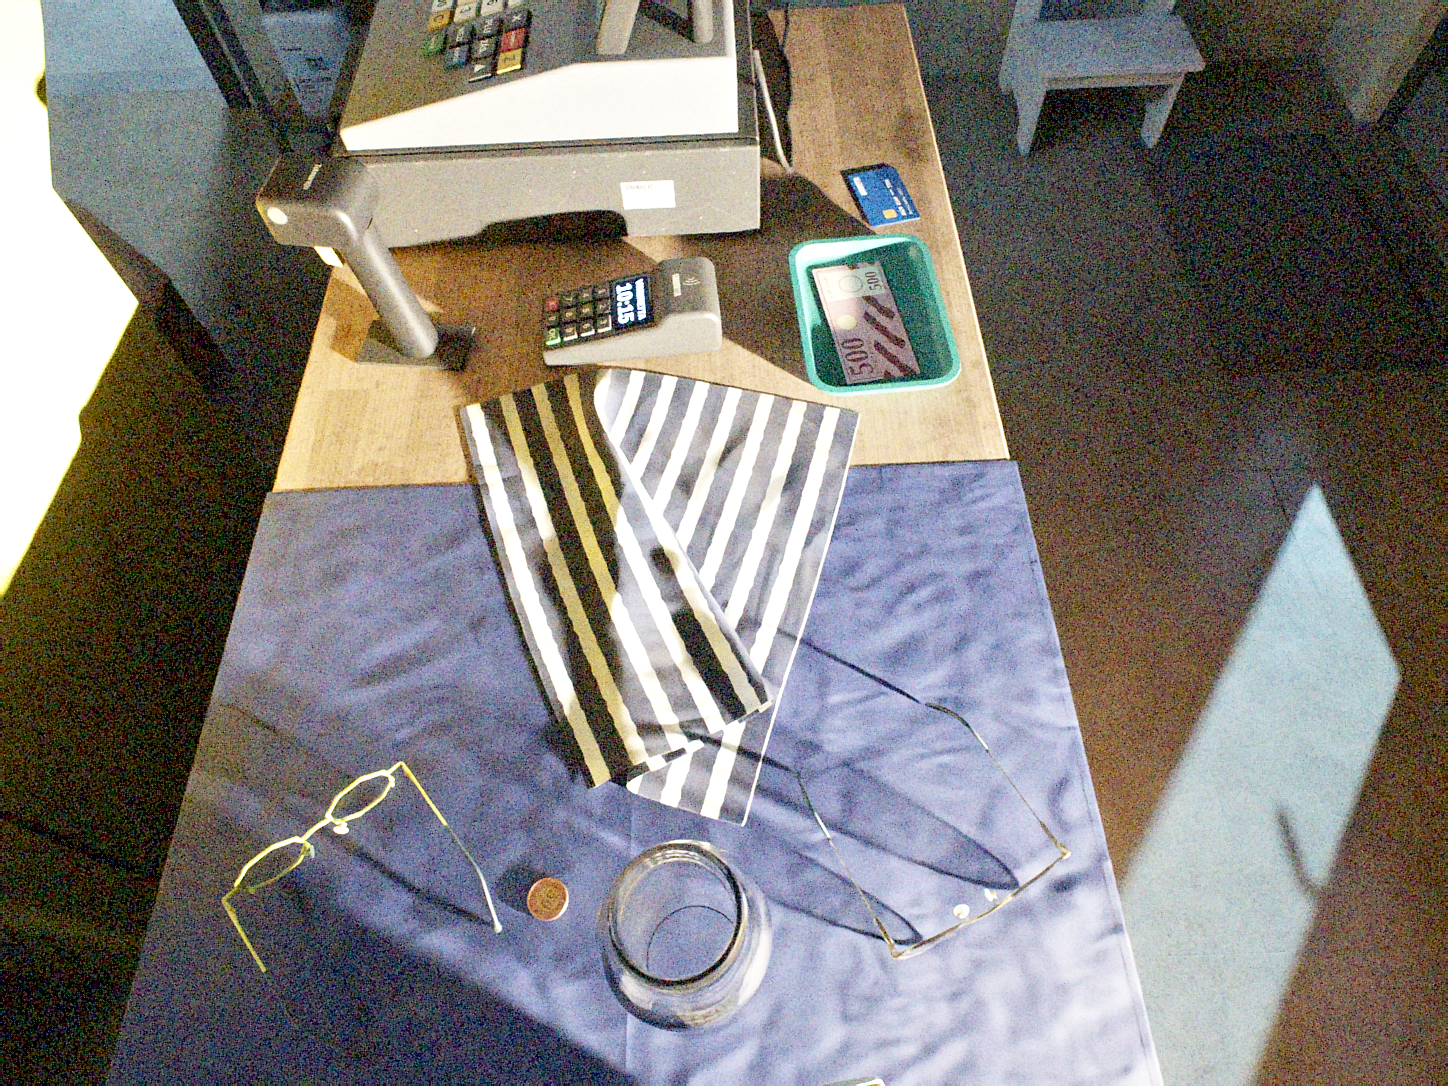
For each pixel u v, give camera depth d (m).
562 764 0.678
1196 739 1.609
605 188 0.905
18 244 0.803
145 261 1.904
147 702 0.989
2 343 0.790
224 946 0.620
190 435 1.074
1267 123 2.468
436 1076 0.577
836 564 0.758
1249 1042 1.371
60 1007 1.445
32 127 0.814
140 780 0.982
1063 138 2.462
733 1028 0.586
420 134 0.871
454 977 0.606
